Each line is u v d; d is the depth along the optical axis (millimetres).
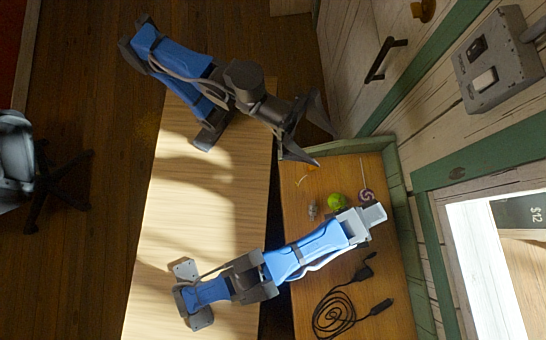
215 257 873
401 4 749
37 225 1759
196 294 658
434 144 635
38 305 1637
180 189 935
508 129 427
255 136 965
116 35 2083
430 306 716
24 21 2029
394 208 859
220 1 2097
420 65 652
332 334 797
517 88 391
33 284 1669
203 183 935
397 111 804
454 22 523
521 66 370
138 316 845
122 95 1952
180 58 559
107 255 1683
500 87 404
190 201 923
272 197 1565
